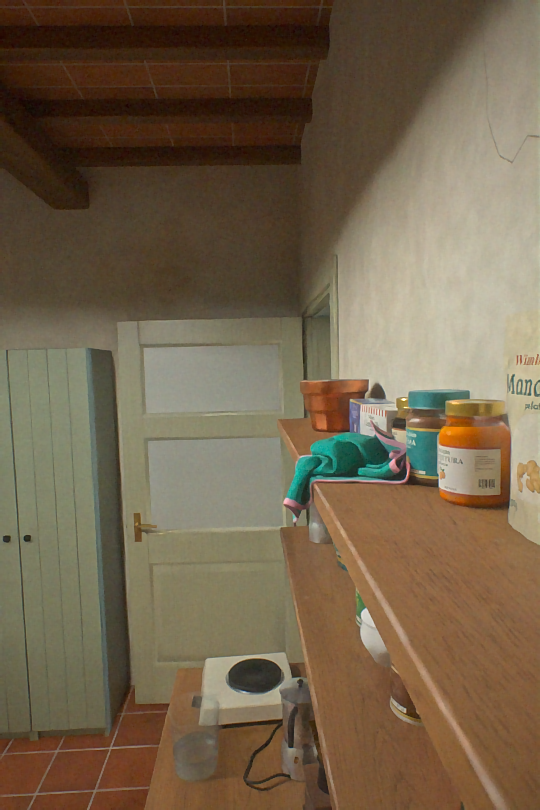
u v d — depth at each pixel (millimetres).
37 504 2502
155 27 1692
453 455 533
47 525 2512
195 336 2711
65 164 2476
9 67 1899
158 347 2730
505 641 274
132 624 2827
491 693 231
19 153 2105
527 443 429
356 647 867
